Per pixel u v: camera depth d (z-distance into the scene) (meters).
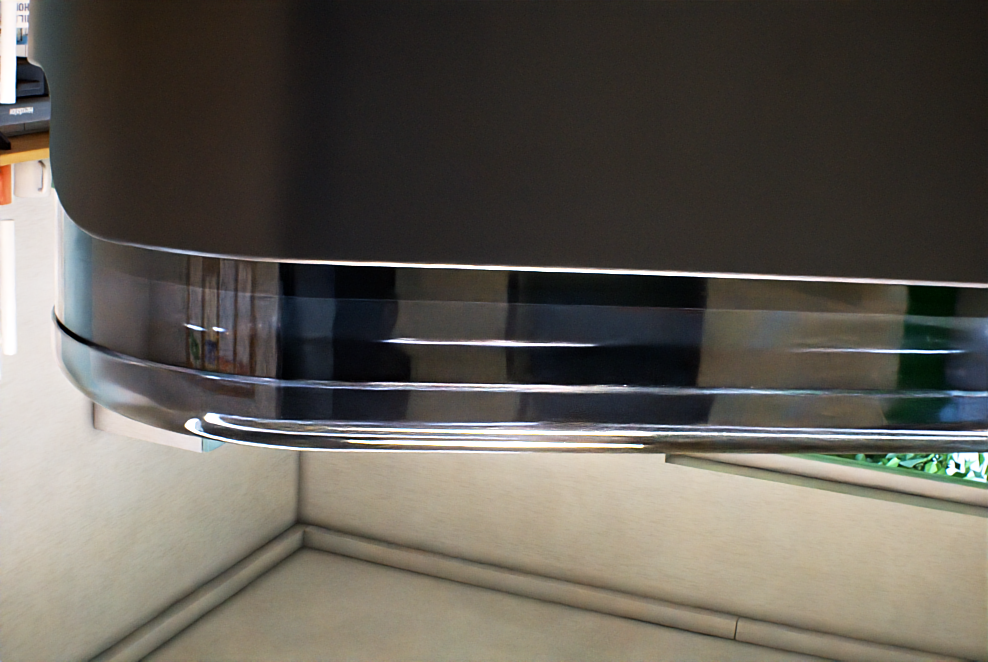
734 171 0.134
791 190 0.136
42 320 3.152
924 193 0.138
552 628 4.053
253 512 4.265
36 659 3.298
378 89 0.127
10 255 1.990
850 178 0.137
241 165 0.129
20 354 3.093
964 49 0.135
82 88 0.134
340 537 4.463
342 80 0.127
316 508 4.525
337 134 0.128
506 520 4.278
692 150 0.133
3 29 1.904
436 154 0.130
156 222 0.132
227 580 4.078
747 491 3.971
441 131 0.129
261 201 0.129
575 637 4.004
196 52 0.127
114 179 0.133
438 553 4.392
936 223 0.139
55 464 3.278
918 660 3.837
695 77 0.132
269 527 4.379
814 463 3.971
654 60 0.131
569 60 0.129
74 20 0.134
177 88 0.128
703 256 0.136
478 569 4.298
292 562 4.391
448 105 0.129
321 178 0.129
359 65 0.127
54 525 3.305
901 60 0.134
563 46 0.129
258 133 0.128
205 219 0.130
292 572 4.316
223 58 0.127
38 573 3.267
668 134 0.133
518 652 3.890
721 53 0.131
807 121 0.134
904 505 3.807
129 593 3.663
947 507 3.797
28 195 2.841
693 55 0.131
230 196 0.129
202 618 3.953
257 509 4.287
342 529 4.506
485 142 0.130
